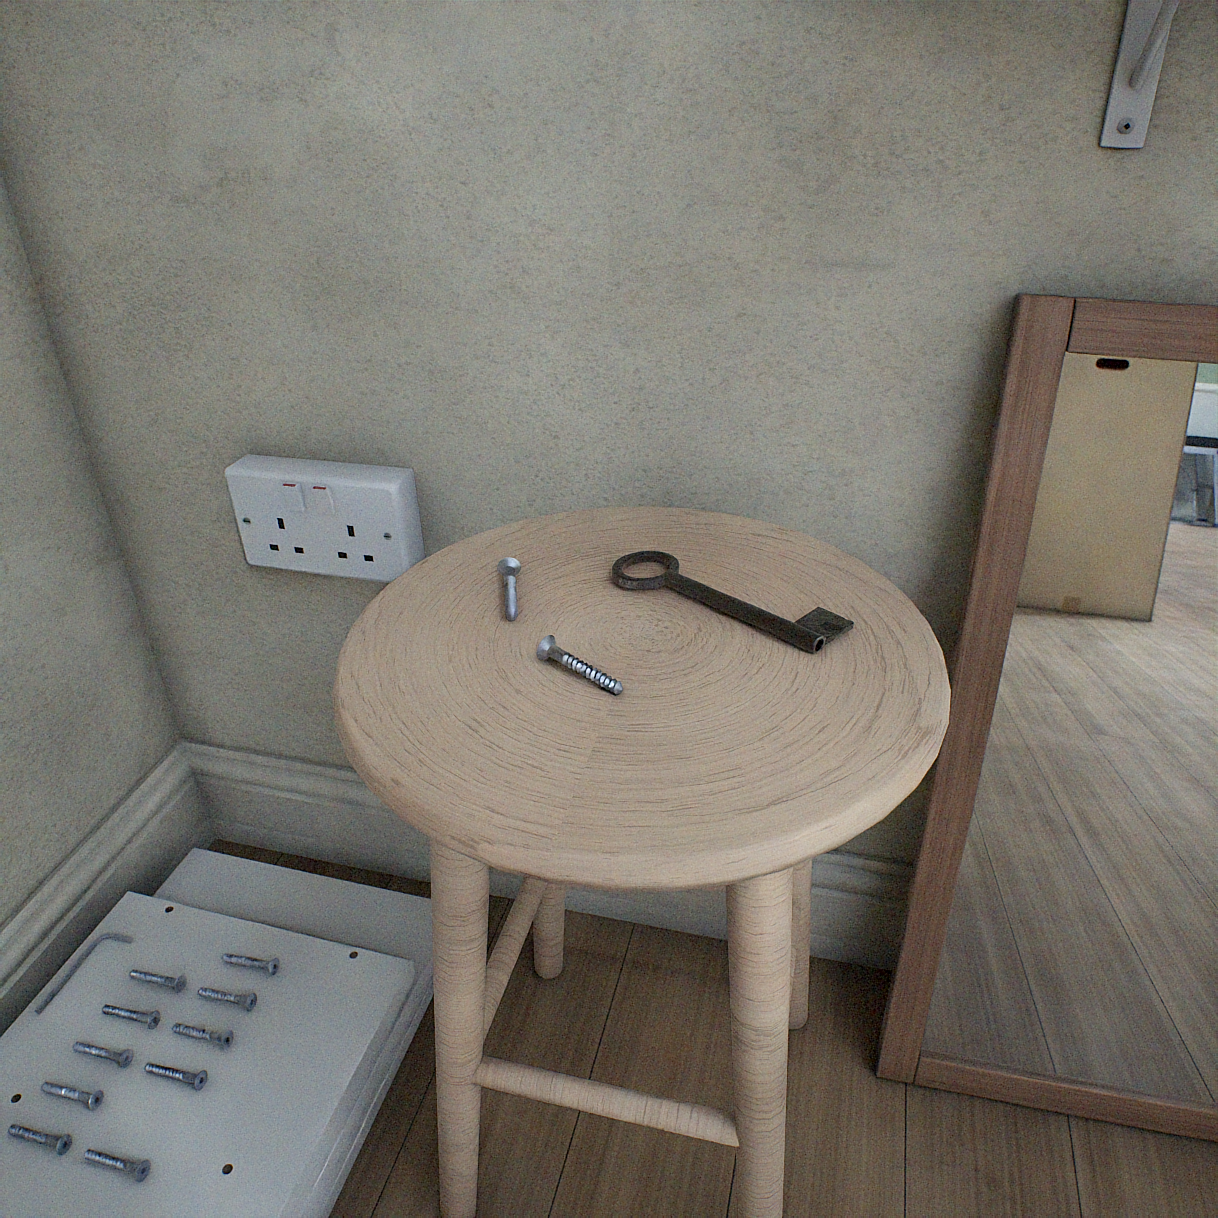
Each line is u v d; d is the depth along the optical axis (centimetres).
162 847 90.6
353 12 55.0
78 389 74.7
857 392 59.6
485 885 50.4
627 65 53.0
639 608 51.9
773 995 47.4
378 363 66.9
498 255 60.7
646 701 44.8
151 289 68.3
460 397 66.7
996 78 48.9
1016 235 52.6
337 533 71.5
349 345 66.7
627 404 63.9
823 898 81.2
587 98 54.4
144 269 67.5
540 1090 56.7
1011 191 51.5
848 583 53.8
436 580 54.8
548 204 58.2
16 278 68.8
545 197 58.0
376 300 64.4
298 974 75.2
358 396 68.7
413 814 39.6
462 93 56.0
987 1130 71.3
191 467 76.0
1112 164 49.6
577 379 63.8
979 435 59.0
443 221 60.4
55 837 79.3
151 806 88.5
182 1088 66.9
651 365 62.0
